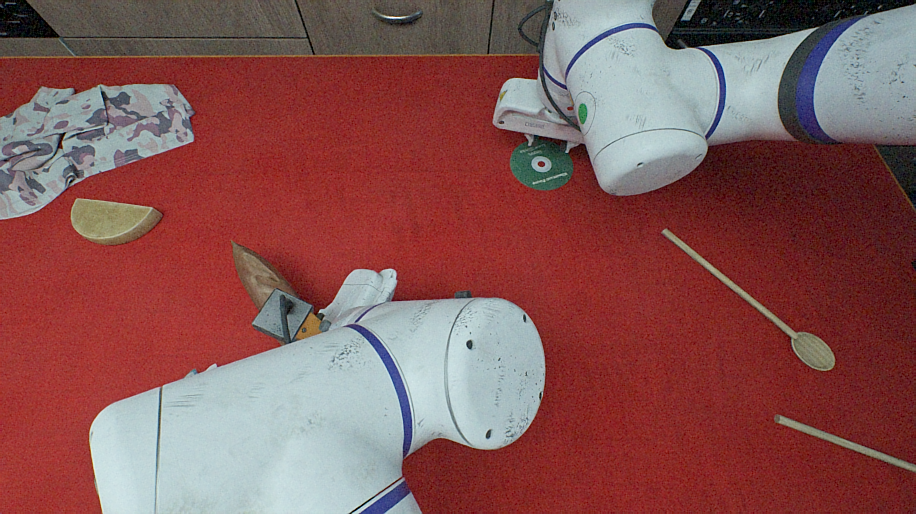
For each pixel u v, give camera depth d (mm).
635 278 650
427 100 820
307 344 244
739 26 971
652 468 528
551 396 566
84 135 761
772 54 358
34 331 595
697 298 636
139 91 798
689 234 688
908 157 1438
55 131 743
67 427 538
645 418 555
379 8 915
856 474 529
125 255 653
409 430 244
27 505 498
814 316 626
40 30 945
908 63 258
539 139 778
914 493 520
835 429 553
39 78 830
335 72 852
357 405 222
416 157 753
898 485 524
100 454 165
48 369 571
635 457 533
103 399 555
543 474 523
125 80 831
